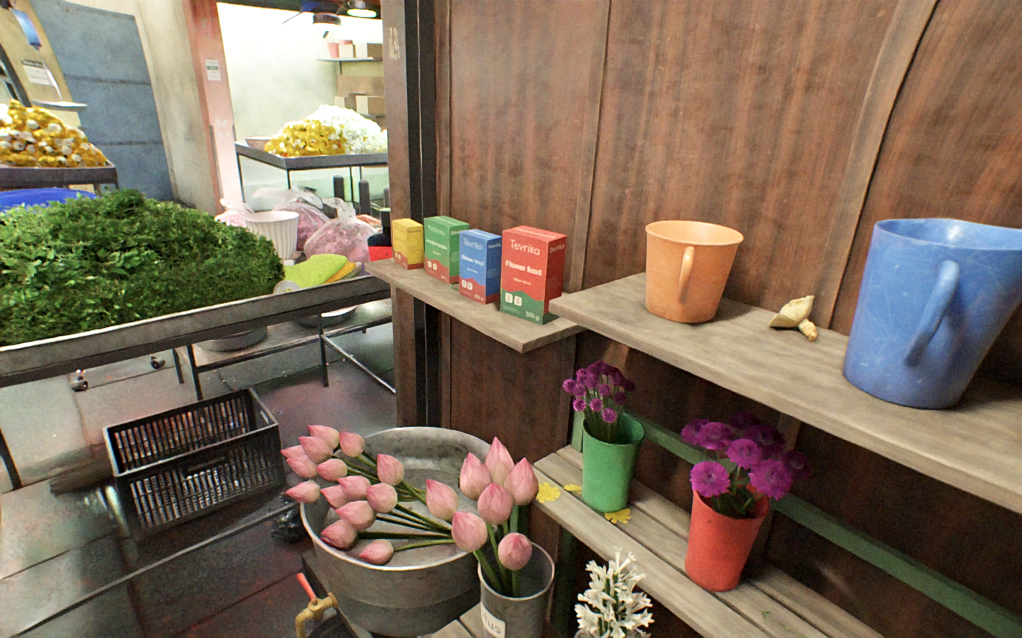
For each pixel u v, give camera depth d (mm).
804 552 860
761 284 814
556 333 941
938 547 724
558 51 993
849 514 794
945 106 617
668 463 1023
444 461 1508
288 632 1675
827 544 829
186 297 1411
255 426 2496
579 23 945
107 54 6272
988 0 590
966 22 599
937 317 494
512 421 1361
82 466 2305
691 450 922
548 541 1353
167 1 5505
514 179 1155
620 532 930
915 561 715
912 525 738
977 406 582
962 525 700
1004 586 694
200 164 6031
